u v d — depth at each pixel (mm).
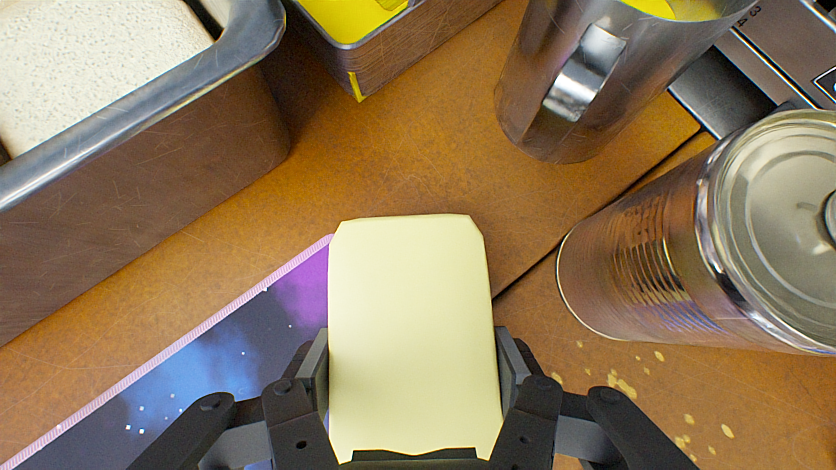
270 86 223
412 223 142
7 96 168
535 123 145
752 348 115
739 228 101
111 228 159
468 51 234
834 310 97
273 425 94
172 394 183
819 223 103
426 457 87
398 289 137
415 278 138
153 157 140
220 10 149
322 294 197
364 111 222
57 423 179
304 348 140
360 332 133
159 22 178
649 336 156
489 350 134
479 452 126
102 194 139
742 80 238
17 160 104
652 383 195
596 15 127
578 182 218
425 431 127
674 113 231
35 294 163
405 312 135
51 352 186
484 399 130
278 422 95
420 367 131
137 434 179
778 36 192
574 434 106
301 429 86
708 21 118
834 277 100
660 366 197
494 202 213
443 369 131
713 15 153
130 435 178
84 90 170
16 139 164
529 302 202
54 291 170
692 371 198
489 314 137
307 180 211
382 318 134
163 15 179
